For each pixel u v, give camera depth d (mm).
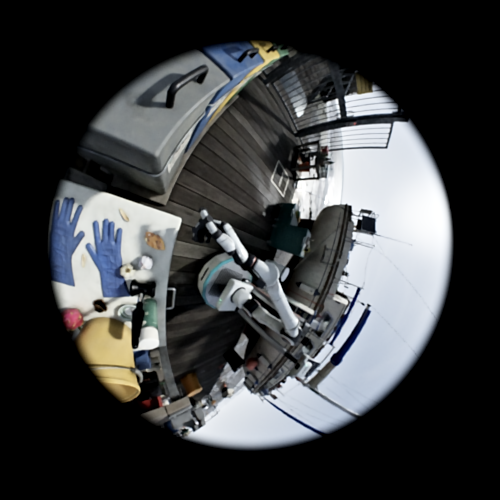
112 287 168
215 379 2003
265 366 1500
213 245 996
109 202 137
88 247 105
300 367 343
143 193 441
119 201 159
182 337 924
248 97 613
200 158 651
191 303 951
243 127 770
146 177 224
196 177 691
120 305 190
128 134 56
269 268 320
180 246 764
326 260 1652
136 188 398
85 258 100
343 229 1590
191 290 926
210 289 798
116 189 320
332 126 917
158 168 175
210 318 1206
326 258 1664
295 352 1670
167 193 556
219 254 973
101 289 141
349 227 1637
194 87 72
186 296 894
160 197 531
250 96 617
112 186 294
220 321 1371
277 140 1175
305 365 343
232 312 1526
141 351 299
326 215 2067
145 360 309
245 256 304
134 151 85
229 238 275
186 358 1013
